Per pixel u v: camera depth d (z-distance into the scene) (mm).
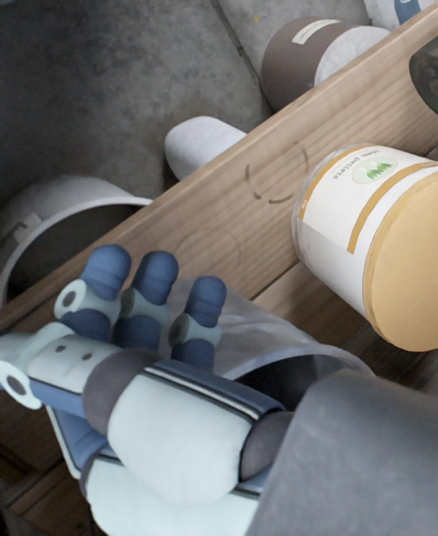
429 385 733
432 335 605
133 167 875
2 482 750
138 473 125
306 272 677
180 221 566
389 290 548
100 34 797
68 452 151
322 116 628
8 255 675
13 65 748
